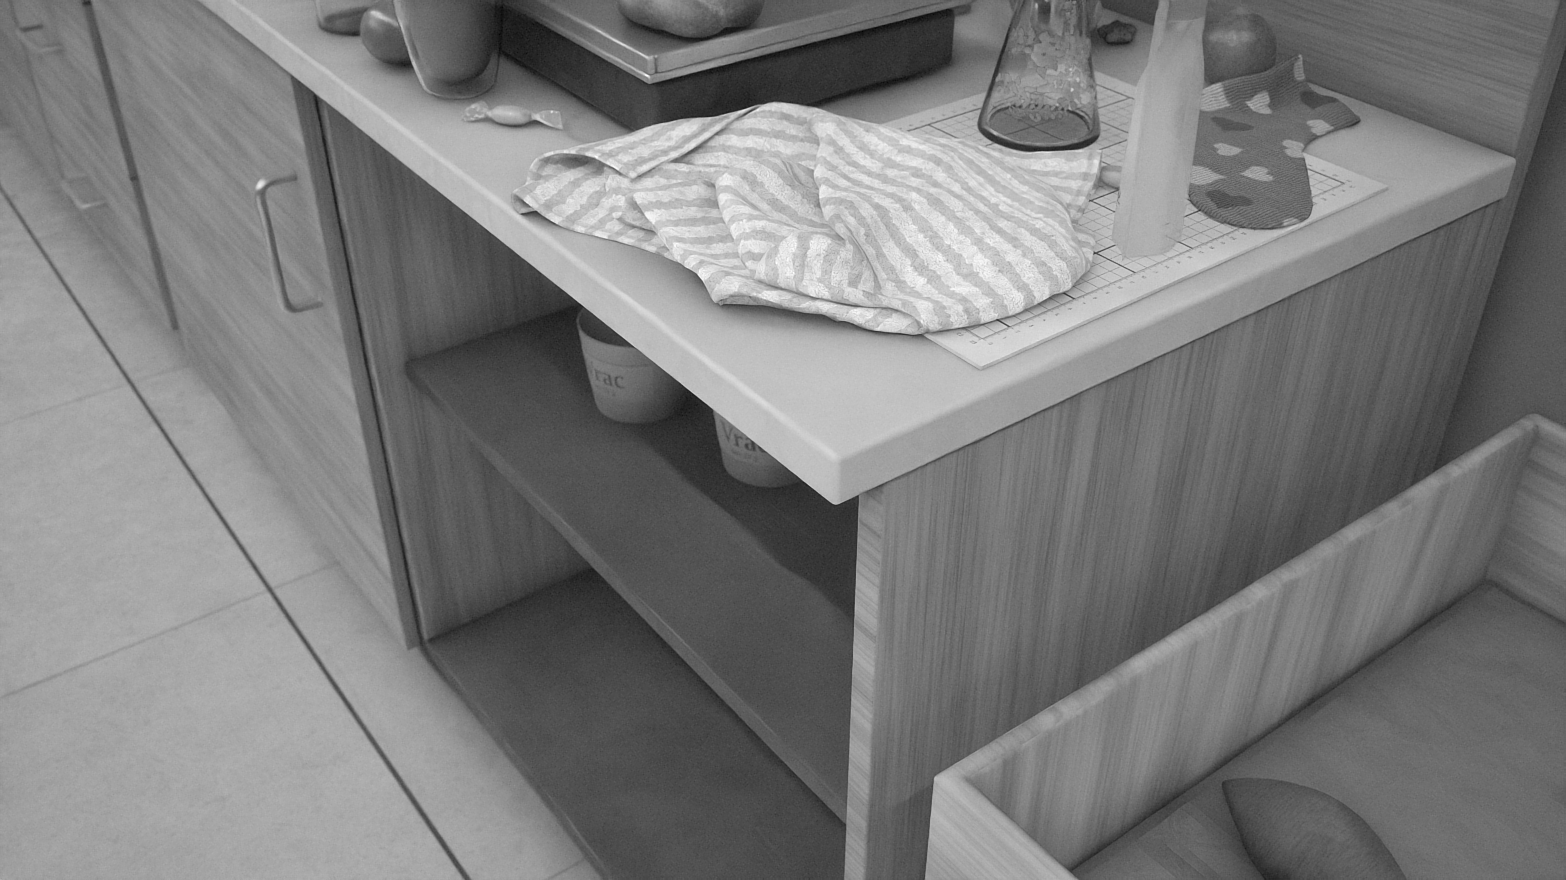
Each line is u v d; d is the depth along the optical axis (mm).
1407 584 1006
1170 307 789
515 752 1439
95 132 2046
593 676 1528
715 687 1044
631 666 1541
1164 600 954
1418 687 992
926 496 736
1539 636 1034
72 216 2665
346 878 1444
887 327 757
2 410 2132
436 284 1367
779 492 1217
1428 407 1071
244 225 1508
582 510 1195
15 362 2243
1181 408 850
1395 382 1015
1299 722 968
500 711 1485
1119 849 879
